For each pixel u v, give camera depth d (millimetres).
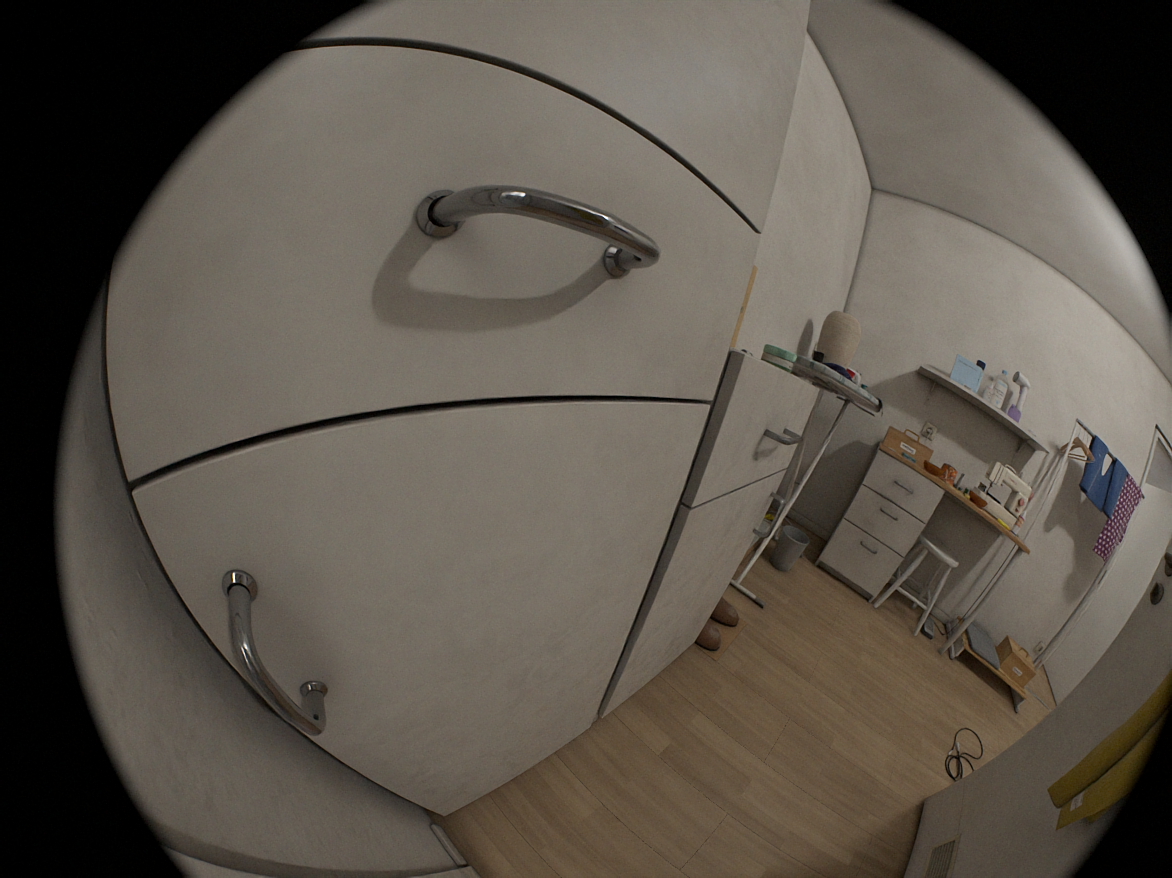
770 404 397
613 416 209
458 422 136
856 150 662
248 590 77
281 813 61
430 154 55
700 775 642
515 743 399
